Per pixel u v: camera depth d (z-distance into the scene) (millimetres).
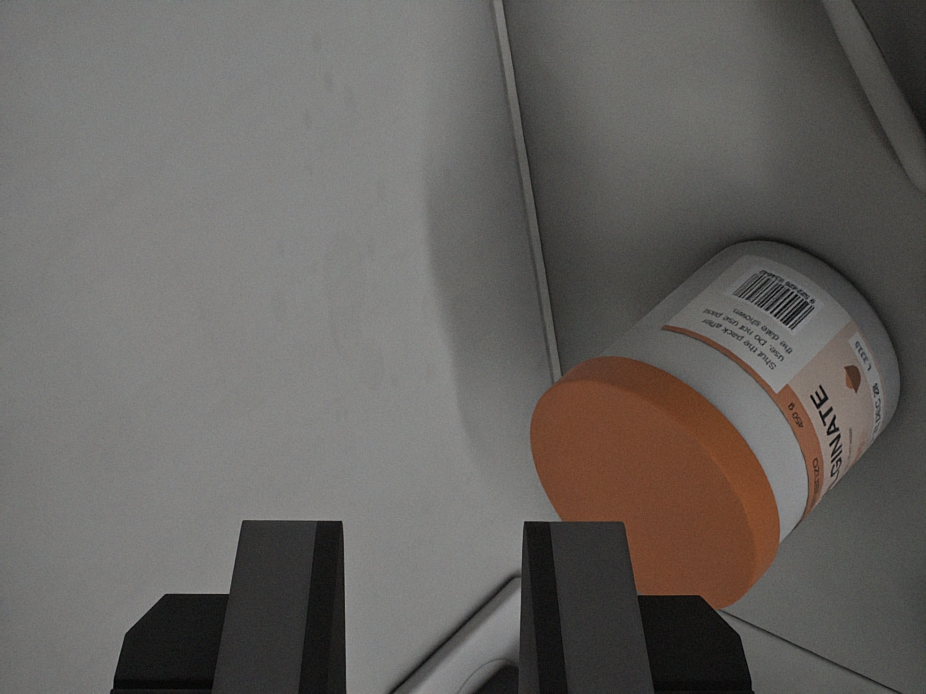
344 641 141
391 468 750
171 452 658
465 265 746
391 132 692
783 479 634
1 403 596
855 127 632
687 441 618
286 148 655
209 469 674
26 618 631
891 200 639
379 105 683
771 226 682
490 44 718
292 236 670
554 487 682
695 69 665
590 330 782
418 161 708
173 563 675
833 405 649
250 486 693
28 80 567
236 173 641
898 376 675
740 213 689
